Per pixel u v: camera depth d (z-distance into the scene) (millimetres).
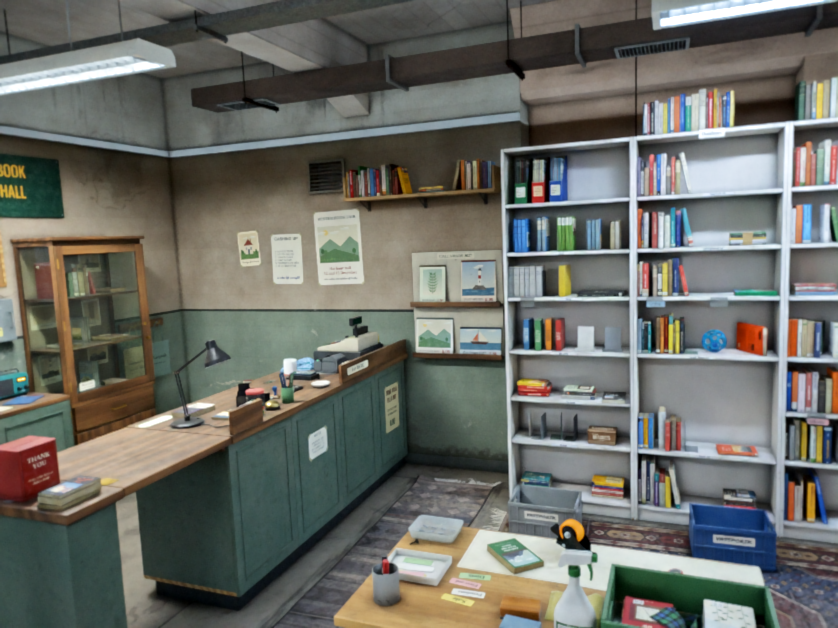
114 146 5201
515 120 4630
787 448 3762
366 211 5159
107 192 5186
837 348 3589
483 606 1887
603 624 1591
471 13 4361
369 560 3716
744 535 3442
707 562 2082
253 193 5528
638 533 3910
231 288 5735
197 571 3312
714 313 4014
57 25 4284
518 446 4536
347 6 3046
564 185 4116
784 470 3818
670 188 3809
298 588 3457
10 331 4355
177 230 5875
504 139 4684
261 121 5411
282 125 5343
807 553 3604
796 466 3953
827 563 3493
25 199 4519
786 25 3452
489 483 4793
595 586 1967
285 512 3602
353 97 4810
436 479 4915
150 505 3375
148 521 3395
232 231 5656
